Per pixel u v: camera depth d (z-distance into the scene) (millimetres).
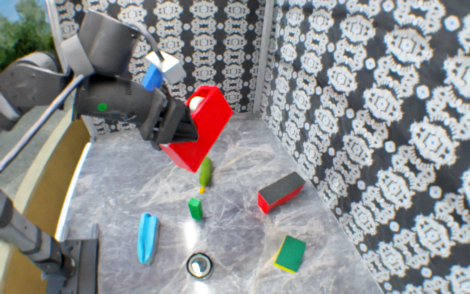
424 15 193
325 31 466
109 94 182
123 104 201
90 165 671
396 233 339
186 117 282
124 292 345
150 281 384
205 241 498
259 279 421
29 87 110
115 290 342
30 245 194
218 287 398
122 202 562
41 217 848
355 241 482
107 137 829
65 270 291
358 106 428
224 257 465
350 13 361
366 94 394
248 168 743
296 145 763
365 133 421
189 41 713
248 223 556
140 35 172
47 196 976
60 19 422
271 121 949
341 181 534
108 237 456
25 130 1976
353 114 450
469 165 174
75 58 130
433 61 212
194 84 861
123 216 522
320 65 531
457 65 168
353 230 491
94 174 637
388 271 349
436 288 203
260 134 929
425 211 267
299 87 666
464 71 158
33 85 112
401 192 330
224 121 395
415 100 272
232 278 420
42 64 118
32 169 936
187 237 502
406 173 316
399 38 266
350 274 418
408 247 300
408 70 270
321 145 608
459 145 193
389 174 362
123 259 415
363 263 440
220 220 558
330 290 387
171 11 599
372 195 418
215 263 449
